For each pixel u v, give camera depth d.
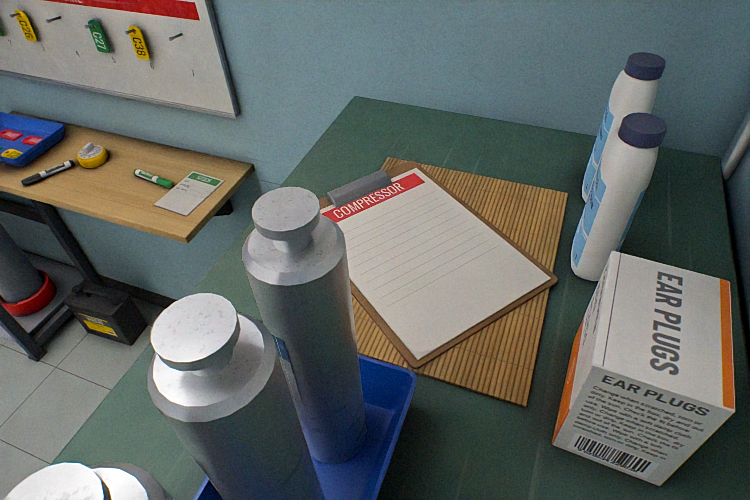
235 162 1.352
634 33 0.801
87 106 1.443
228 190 1.269
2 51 1.383
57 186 1.306
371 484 0.458
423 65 0.973
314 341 0.339
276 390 0.266
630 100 0.619
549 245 0.685
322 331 0.335
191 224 1.182
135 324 2.052
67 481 0.189
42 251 2.276
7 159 1.338
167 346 0.230
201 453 0.267
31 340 1.977
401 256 0.671
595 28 0.817
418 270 0.653
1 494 1.662
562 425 0.466
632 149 0.513
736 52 0.767
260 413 0.257
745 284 0.667
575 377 0.465
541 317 0.601
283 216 0.291
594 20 0.809
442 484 0.475
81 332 2.119
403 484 0.476
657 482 0.463
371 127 0.917
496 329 0.591
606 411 0.423
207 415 0.238
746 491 0.460
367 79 1.040
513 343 0.577
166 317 0.242
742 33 0.747
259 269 0.300
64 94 1.445
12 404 1.893
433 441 0.504
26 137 1.466
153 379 0.248
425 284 0.635
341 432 0.444
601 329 0.413
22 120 1.492
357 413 0.447
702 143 0.877
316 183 0.806
